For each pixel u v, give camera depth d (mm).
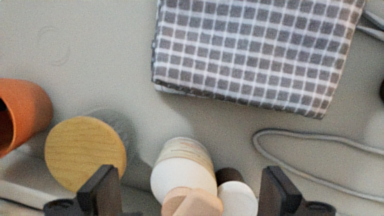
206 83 270
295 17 253
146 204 361
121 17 315
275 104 277
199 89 273
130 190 380
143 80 340
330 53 265
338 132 358
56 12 315
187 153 296
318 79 272
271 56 266
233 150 371
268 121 355
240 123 357
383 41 317
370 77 331
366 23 310
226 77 270
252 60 267
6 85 278
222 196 309
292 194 114
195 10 260
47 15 316
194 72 268
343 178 382
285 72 271
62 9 314
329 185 380
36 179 328
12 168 332
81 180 293
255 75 270
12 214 298
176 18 265
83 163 286
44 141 374
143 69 335
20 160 355
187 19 265
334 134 359
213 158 376
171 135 366
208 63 268
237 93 274
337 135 359
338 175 380
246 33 261
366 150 361
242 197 308
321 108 285
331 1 247
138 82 341
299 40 261
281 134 356
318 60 268
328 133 359
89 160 284
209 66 268
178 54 266
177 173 264
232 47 266
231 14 258
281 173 136
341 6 249
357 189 387
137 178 391
